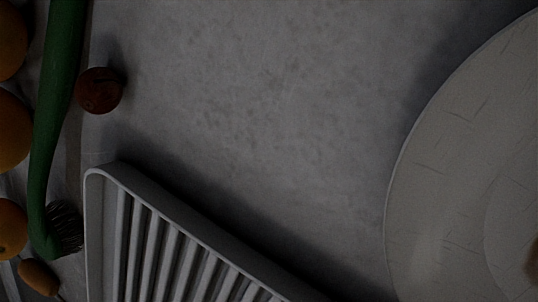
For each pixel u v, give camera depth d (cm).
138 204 22.9
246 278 22.4
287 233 19.8
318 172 17.3
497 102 11.3
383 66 13.9
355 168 16.3
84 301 38.7
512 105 11.3
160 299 27.0
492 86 11.0
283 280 19.6
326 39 14.5
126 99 21.4
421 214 14.1
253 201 20.0
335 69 14.9
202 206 22.1
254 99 17.3
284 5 14.7
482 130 12.1
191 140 20.2
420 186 13.5
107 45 20.3
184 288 24.8
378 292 18.6
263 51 16.0
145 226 25.0
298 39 15.0
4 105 24.0
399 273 15.2
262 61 16.2
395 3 12.7
